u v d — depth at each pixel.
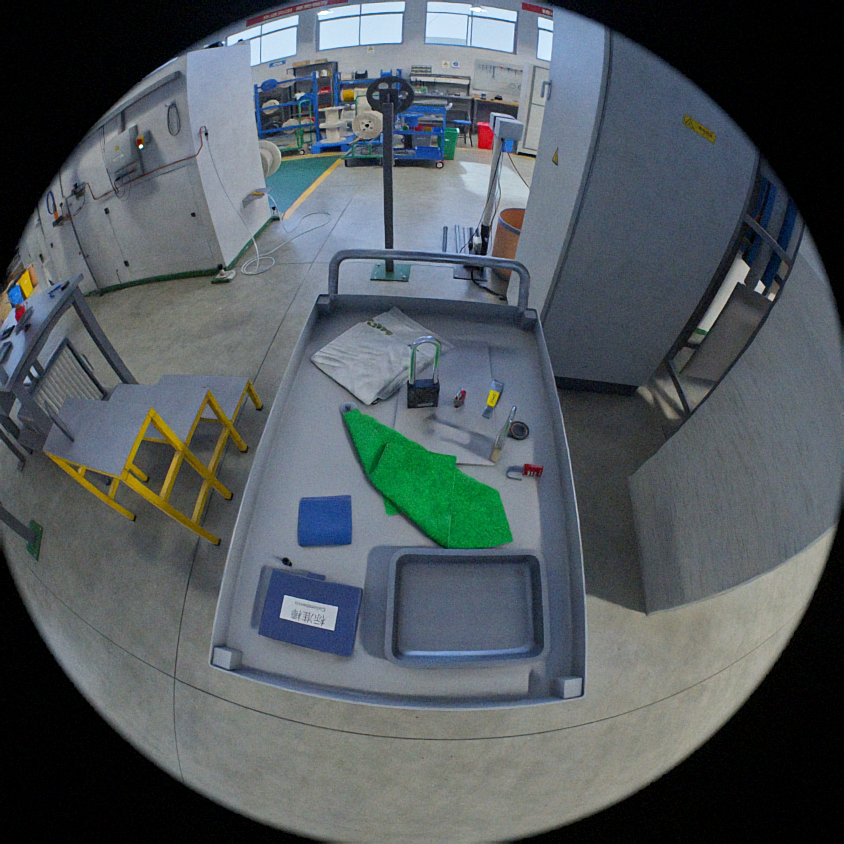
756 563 0.543
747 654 0.765
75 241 1.665
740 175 0.557
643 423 1.518
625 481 1.339
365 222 2.601
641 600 1.042
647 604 1.015
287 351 1.713
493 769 0.707
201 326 1.840
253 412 1.491
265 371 1.633
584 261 1.040
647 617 1.000
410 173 3.479
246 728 0.749
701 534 0.822
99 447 0.684
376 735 0.798
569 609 0.398
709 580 0.726
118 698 0.645
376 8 3.164
